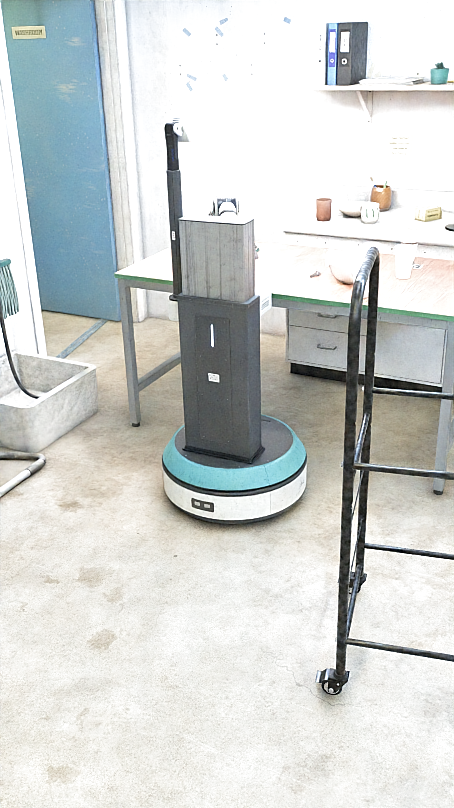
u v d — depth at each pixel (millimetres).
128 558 3039
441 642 2580
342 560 2178
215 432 3167
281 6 4349
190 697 2400
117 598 2827
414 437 3853
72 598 2834
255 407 3113
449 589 2819
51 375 4277
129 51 4863
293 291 3377
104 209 5179
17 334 4391
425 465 3608
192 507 3187
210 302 2940
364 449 2557
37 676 2496
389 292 3327
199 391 3121
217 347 3004
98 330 5355
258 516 3158
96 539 3158
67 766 2187
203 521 3251
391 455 3700
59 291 5625
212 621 2703
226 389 3062
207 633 2651
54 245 5484
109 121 4960
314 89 4142
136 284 3688
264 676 2468
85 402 4091
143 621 2714
